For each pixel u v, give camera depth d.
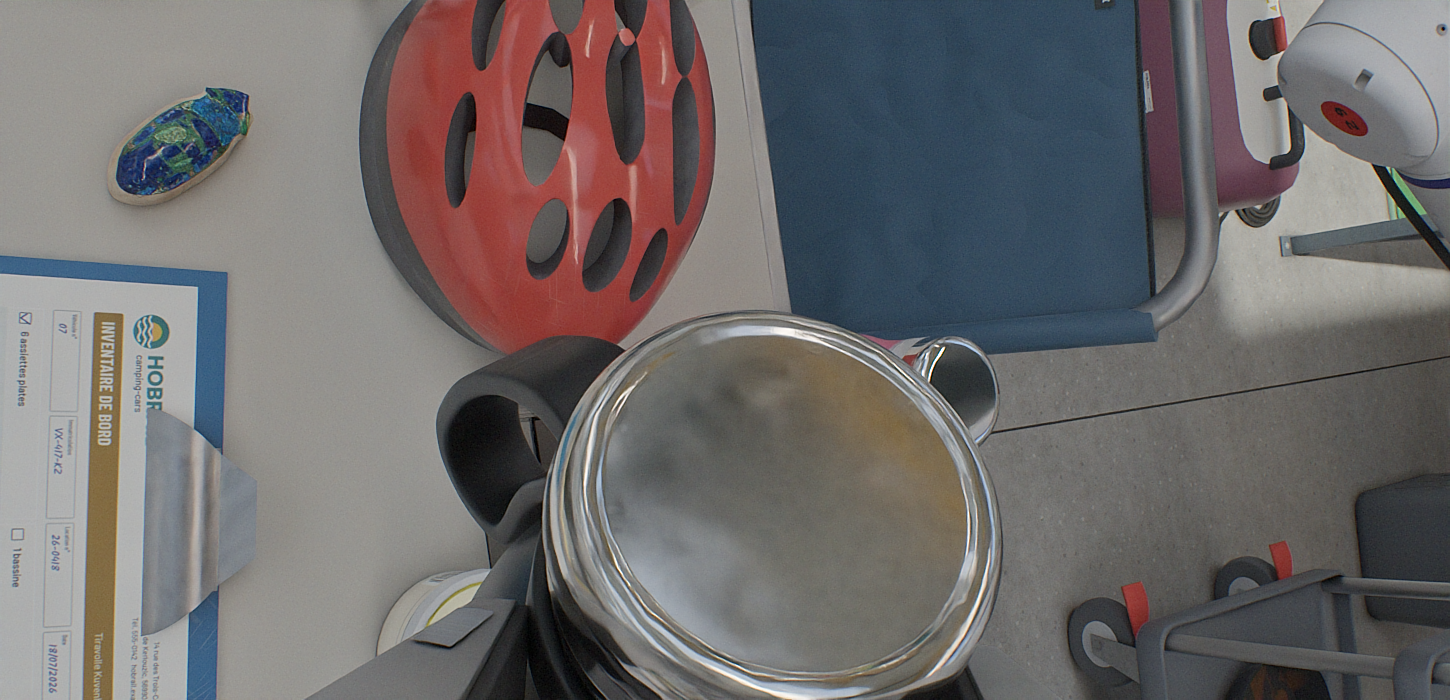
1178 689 1.755
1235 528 2.130
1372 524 2.296
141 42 0.590
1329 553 2.274
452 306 0.612
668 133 0.609
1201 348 2.123
